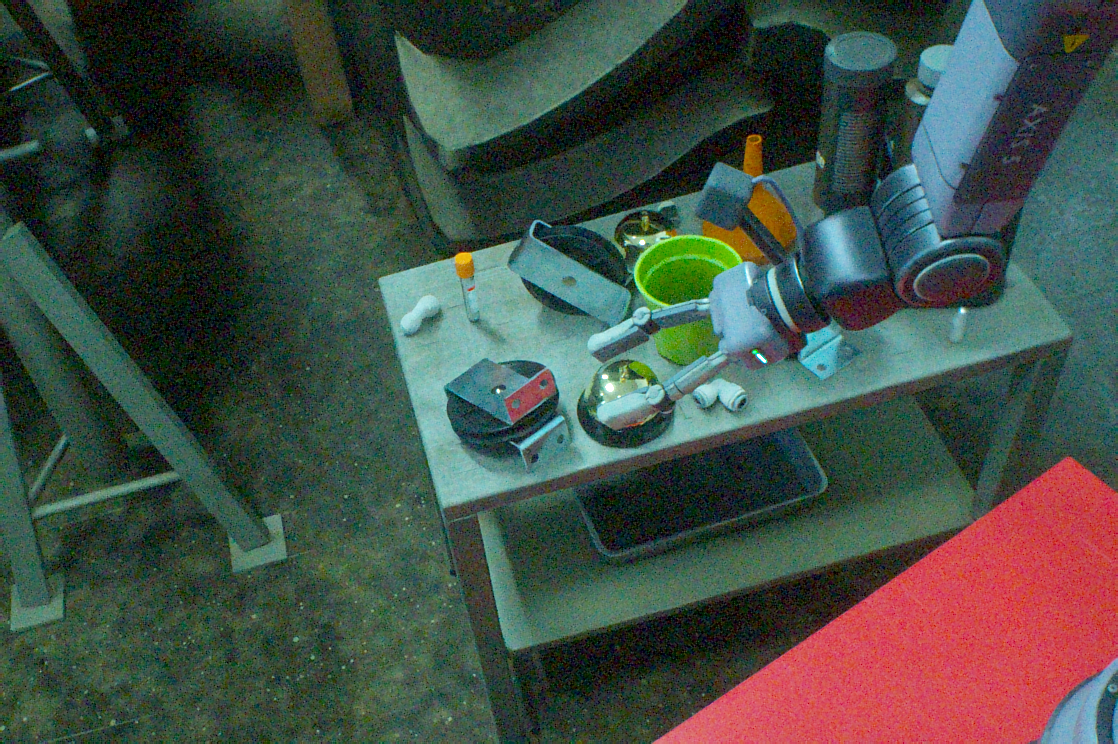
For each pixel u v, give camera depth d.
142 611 1.635
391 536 1.633
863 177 0.985
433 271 1.203
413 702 1.468
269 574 1.633
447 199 1.488
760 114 1.251
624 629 1.474
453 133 1.237
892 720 0.862
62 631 1.639
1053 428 1.533
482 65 1.213
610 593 1.255
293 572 1.627
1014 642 0.880
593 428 1.024
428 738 1.433
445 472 1.037
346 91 2.221
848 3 1.197
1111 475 1.471
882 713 0.867
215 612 1.610
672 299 1.079
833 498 1.274
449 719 1.444
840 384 1.014
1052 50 0.469
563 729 1.407
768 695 0.894
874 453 1.300
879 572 1.453
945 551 0.940
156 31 2.638
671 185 1.513
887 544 1.226
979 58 0.499
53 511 1.560
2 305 1.353
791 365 1.037
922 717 0.858
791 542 1.250
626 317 1.111
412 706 1.465
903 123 0.927
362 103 2.299
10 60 2.354
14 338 1.397
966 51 0.510
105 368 1.420
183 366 1.927
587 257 1.066
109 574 1.687
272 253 2.063
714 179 0.606
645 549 1.251
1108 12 0.450
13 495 1.525
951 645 0.889
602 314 1.104
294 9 2.078
